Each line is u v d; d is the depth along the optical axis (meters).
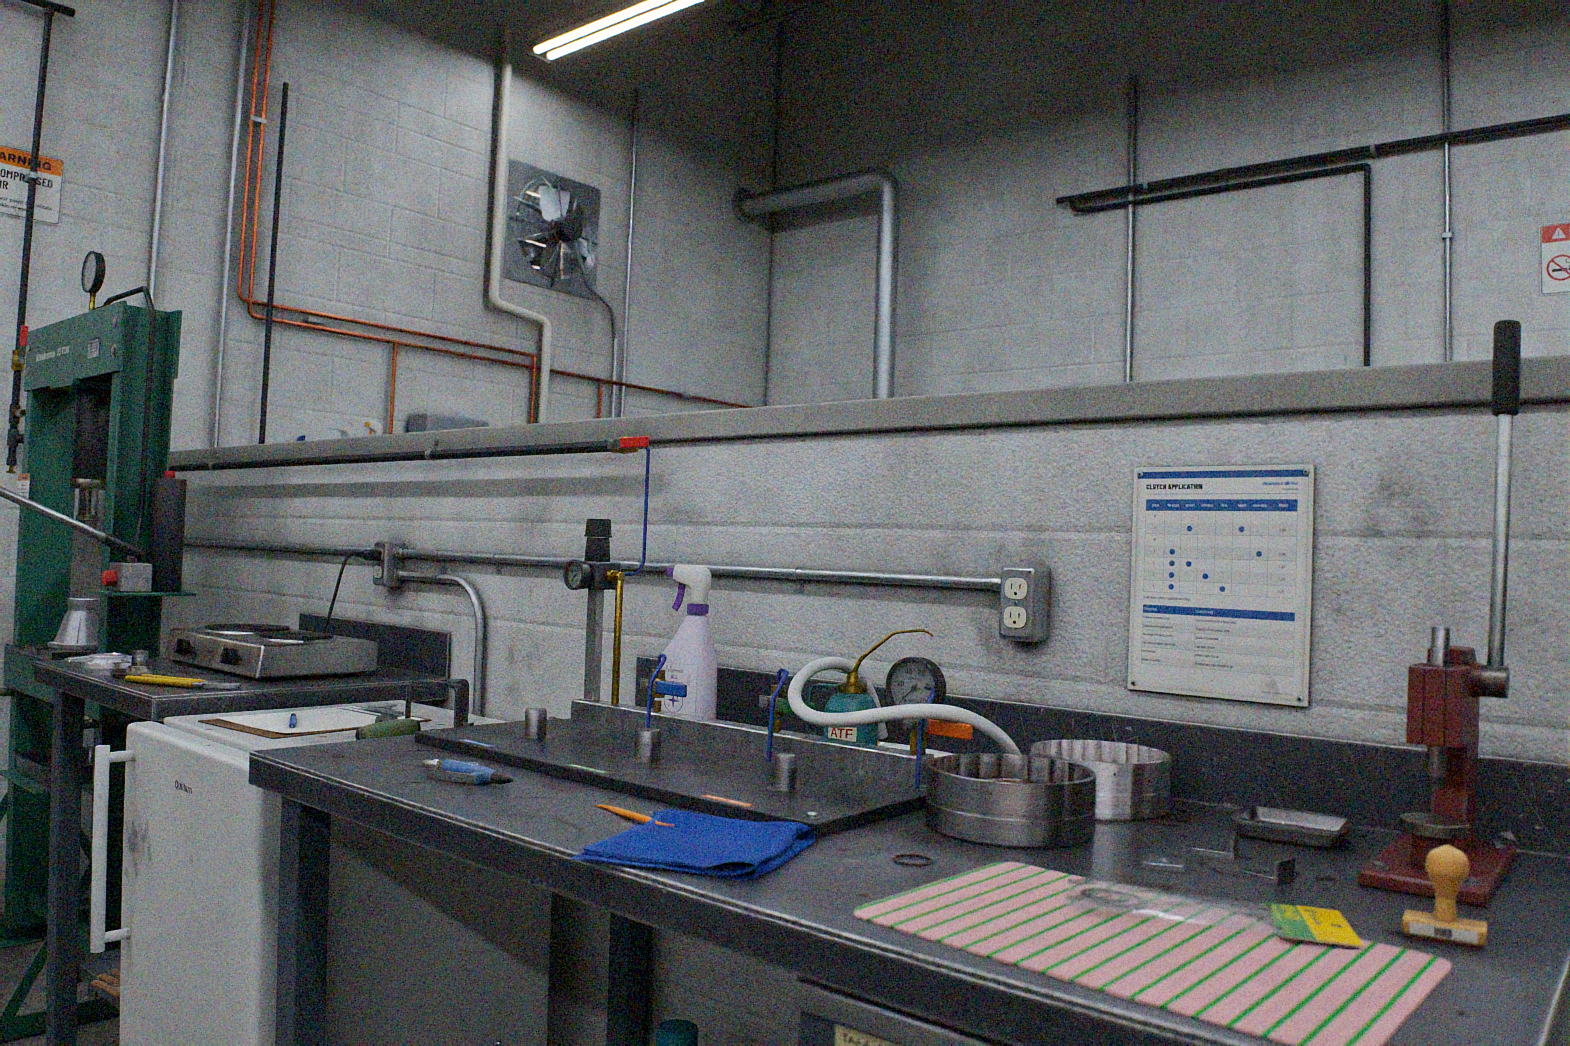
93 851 1.805
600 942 2.112
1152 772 1.314
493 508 2.382
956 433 1.679
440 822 1.228
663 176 5.383
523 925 1.927
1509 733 1.209
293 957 1.491
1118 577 1.509
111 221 3.500
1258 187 4.402
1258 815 1.302
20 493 3.089
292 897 1.497
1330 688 1.332
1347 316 4.172
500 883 1.891
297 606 2.895
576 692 2.186
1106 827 1.272
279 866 1.524
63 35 3.371
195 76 3.692
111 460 2.655
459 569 2.448
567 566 1.801
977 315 5.189
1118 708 1.499
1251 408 1.396
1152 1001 0.750
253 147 3.853
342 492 2.777
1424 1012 0.740
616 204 5.155
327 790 1.382
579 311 4.995
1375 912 0.967
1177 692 1.443
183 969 1.708
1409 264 4.041
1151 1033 0.724
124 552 2.604
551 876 1.106
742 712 1.904
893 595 1.735
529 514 2.304
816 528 1.838
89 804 3.464
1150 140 4.696
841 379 5.666
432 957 1.788
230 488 3.174
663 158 5.380
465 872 1.837
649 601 2.071
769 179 5.981
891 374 5.186
